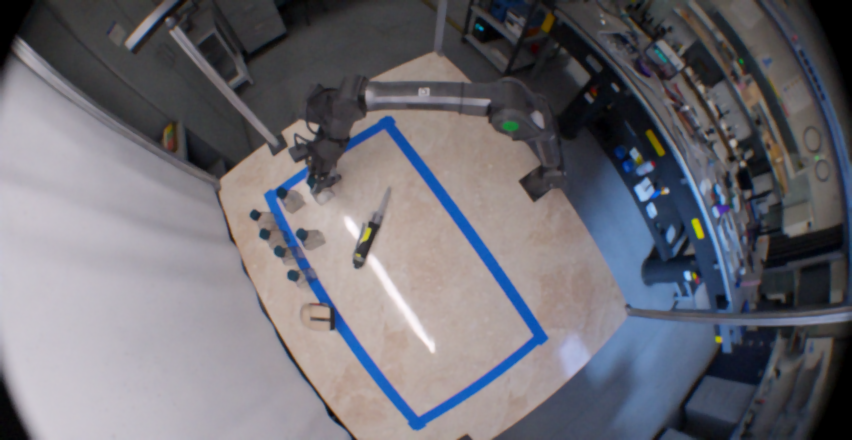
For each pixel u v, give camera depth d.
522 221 0.693
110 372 0.115
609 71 0.978
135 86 0.460
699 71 1.831
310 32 1.975
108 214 0.217
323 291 0.639
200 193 0.587
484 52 1.835
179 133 0.747
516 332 0.631
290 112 1.765
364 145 0.725
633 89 0.886
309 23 1.979
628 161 1.421
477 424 0.573
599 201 1.693
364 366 0.602
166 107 0.675
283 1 1.956
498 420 0.575
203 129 0.991
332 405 0.573
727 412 0.665
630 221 1.672
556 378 0.602
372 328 0.625
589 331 0.632
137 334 0.203
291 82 1.831
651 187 1.370
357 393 0.585
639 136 1.031
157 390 0.180
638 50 0.953
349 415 0.569
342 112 0.406
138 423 0.112
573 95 1.894
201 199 0.575
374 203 0.691
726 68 1.244
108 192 0.230
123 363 0.146
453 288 0.652
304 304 0.630
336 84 1.825
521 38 1.395
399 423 0.570
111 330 0.155
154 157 0.412
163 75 0.667
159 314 0.273
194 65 1.030
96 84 0.288
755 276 0.692
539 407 1.379
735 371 0.924
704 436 0.843
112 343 0.145
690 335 1.466
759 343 0.799
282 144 0.708
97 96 0.322
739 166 0.820
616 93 1.023
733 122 1.424
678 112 0.849
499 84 0.369
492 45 1.861
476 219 0.690
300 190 0.692
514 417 0.577
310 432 0.443
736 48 0.981
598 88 1.183
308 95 0.389
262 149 0.717
